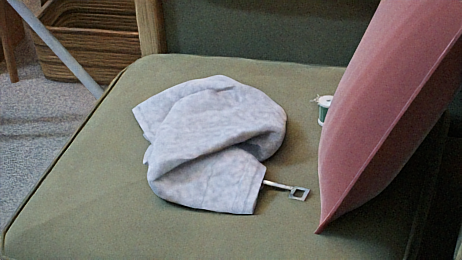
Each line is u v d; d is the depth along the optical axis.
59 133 2.379
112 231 1.370
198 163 1.423
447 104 1.256
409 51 1.213
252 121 1.479
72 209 1.408
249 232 1.349
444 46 1.174
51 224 1.391
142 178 1.448
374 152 1.267
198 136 1.449
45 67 2.548
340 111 1.305
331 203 1.321
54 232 1.379
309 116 1.556
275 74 1.674
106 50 2.469
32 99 2.508
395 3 1.267
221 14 1.759
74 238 1.365
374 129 1.265
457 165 1.668
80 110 2.454
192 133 1.454
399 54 1.224
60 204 1.423
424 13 1.197
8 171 2.268
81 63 2.509
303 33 1.739
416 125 1.256
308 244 1.323
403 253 1.341
